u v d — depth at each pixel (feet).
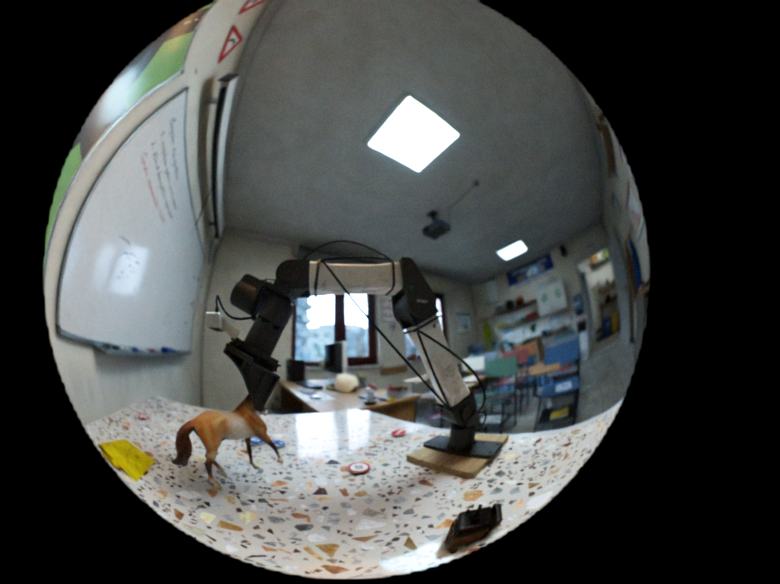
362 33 1.896
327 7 1.109
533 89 1.730
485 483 0.459
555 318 8.780
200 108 2.039
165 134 1.436
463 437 0.942
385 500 0.587
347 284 1.291
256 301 1.199
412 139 4.594
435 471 0.805
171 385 2.962
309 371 8.312
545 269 10.163
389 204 7.621
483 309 15.232
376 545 0.202
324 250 9.954
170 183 2.235
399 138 4.612
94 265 0.763
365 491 0.704
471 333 14.823
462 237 9.621
